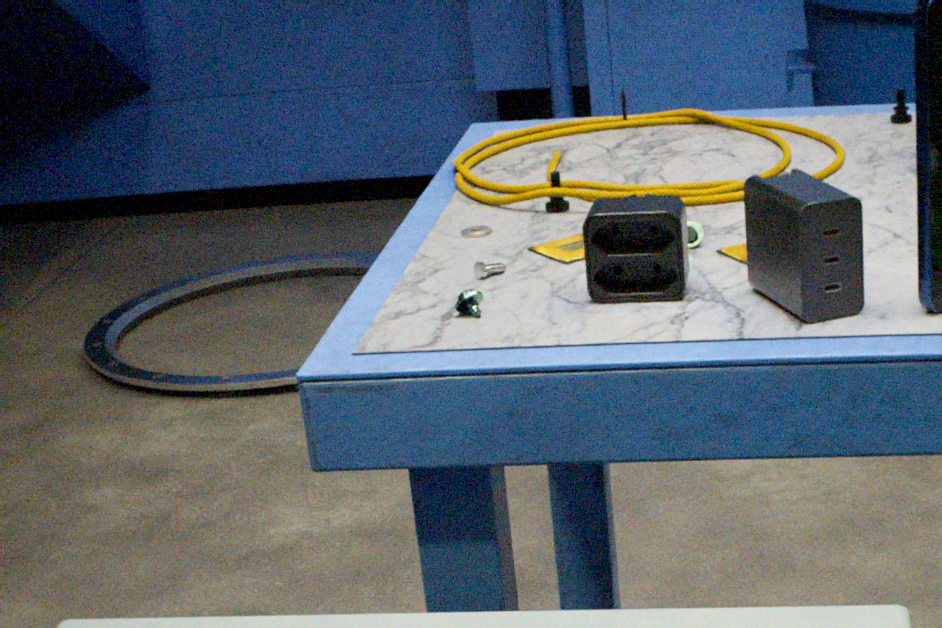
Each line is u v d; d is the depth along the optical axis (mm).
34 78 3976
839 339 838
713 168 1116
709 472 2710
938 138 815
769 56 3112
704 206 1043
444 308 918
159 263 3927
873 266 924
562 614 725
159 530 2691
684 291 911
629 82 3161
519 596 2411
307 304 3575
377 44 3971
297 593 2472
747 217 884
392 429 863
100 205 4431
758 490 2641
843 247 844
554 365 839
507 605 938
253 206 4276
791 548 2469
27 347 3505
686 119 1220
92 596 2517
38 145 4165
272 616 744
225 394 3171
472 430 859
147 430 3053
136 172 4171
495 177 1138
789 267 852
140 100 4089
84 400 3210
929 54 795
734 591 2374
